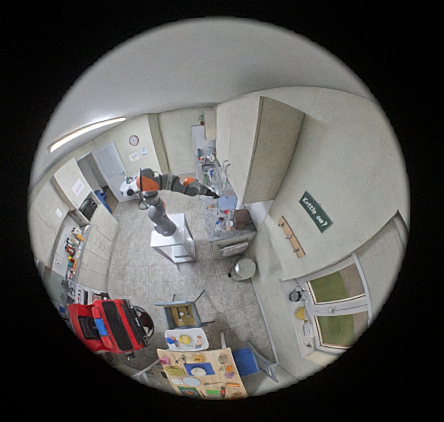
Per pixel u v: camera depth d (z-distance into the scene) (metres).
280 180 0.718
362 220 0.193
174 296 1.295
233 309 1.260
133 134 1.776
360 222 0.203
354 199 0.233
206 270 1.730
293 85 0.284
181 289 1.464
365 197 0.173
